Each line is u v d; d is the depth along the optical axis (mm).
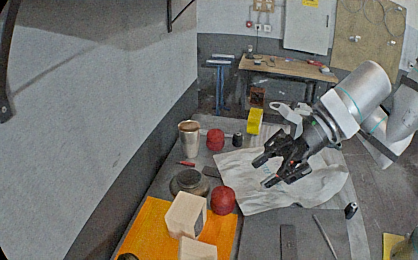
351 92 361
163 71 690
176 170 726
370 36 2074
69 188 325
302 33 2210
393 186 1630
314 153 404
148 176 676
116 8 381
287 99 2895
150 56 584
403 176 1726
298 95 2824
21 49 186
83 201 366
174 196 561
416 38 1787
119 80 458
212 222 552
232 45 2674
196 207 483
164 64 688
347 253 394
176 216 459
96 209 409
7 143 186
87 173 380
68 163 323
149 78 603
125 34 441
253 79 2860
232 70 2859
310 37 2208
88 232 375
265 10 2315
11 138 193
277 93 2885
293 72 2087
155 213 569
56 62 264
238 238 509
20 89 201
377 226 1285
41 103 248
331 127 373
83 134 361
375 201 1517
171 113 817
